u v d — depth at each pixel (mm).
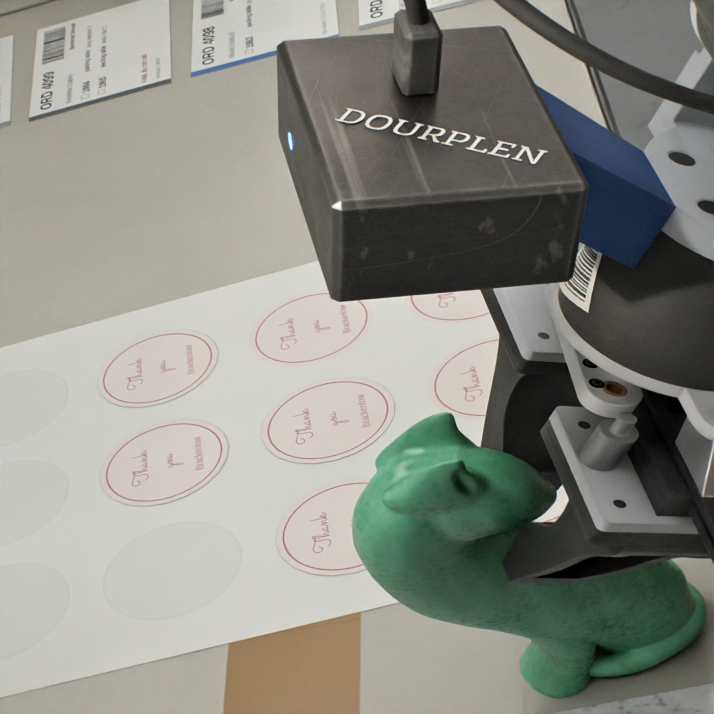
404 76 348
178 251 777
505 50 366
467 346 672
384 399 663
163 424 692
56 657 616
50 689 607
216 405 691
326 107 350
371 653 575
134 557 642
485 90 355
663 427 412
